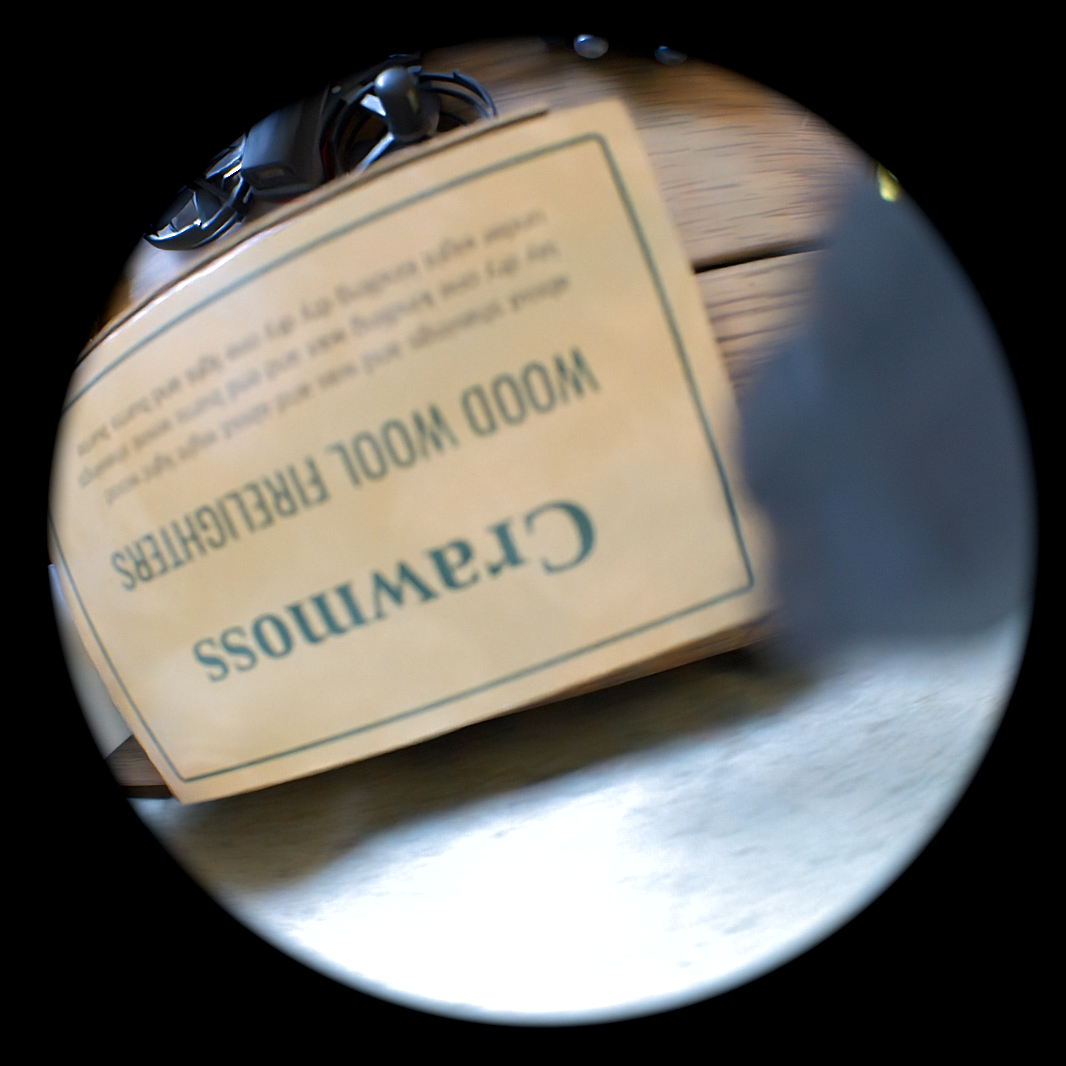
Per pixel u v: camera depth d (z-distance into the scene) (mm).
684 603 97
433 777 176
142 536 89
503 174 79
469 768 176
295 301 82
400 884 126
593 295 84
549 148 78
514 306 84
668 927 94
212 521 89
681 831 121
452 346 85
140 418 84
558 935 100
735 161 136
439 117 130
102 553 90
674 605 97
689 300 85
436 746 197
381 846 144
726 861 107
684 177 137
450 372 86
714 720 163
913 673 148
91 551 89
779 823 112
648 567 95
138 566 91
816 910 84
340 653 96
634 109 132
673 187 138
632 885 109
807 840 104
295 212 79
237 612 94
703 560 95
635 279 84
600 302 84
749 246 143
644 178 80
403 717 100
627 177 80
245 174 106
